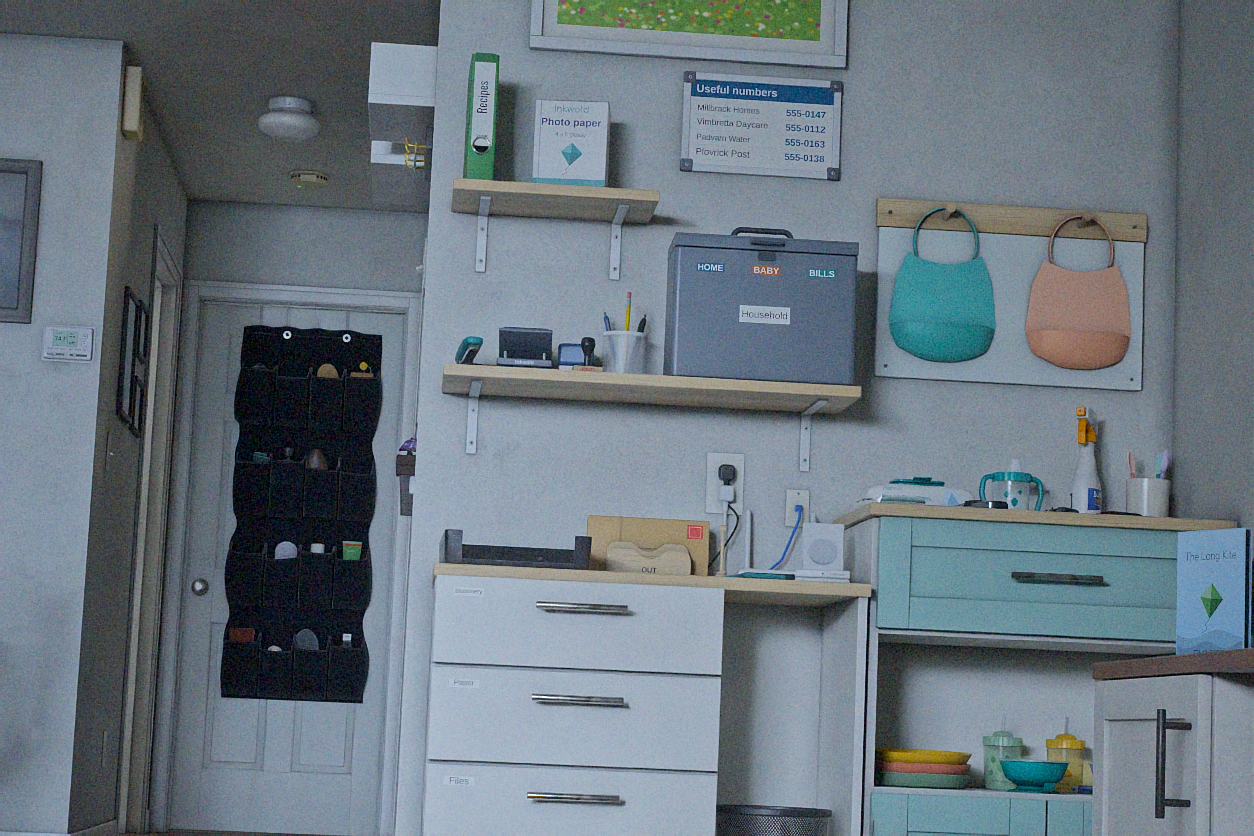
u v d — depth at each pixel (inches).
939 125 191.41
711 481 186.38
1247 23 177.59
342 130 340.06
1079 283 189.77
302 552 384.01
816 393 178.04
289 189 379.01
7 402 293.51
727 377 178.12
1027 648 185.22
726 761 183.34
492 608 167.58
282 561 383.16
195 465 387.85
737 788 183.17
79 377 294.56
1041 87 192.48
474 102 180.12
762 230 182.66
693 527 182.73
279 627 385.73
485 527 184.70
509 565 169.86
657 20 189.97
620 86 189.61
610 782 166.87
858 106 191.04
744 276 179.06
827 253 179.74
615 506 185.73
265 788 382.87
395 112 190.97
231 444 388.79
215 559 386.54
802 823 183.28
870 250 189.76
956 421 188.74
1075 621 171.91
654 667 168.04
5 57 298.39
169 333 377.96
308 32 292.70
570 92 189.22
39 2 285.16
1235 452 175.16
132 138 306.31
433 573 167.97
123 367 313.61
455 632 167.17
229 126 340.58
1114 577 172.80
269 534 387.27
